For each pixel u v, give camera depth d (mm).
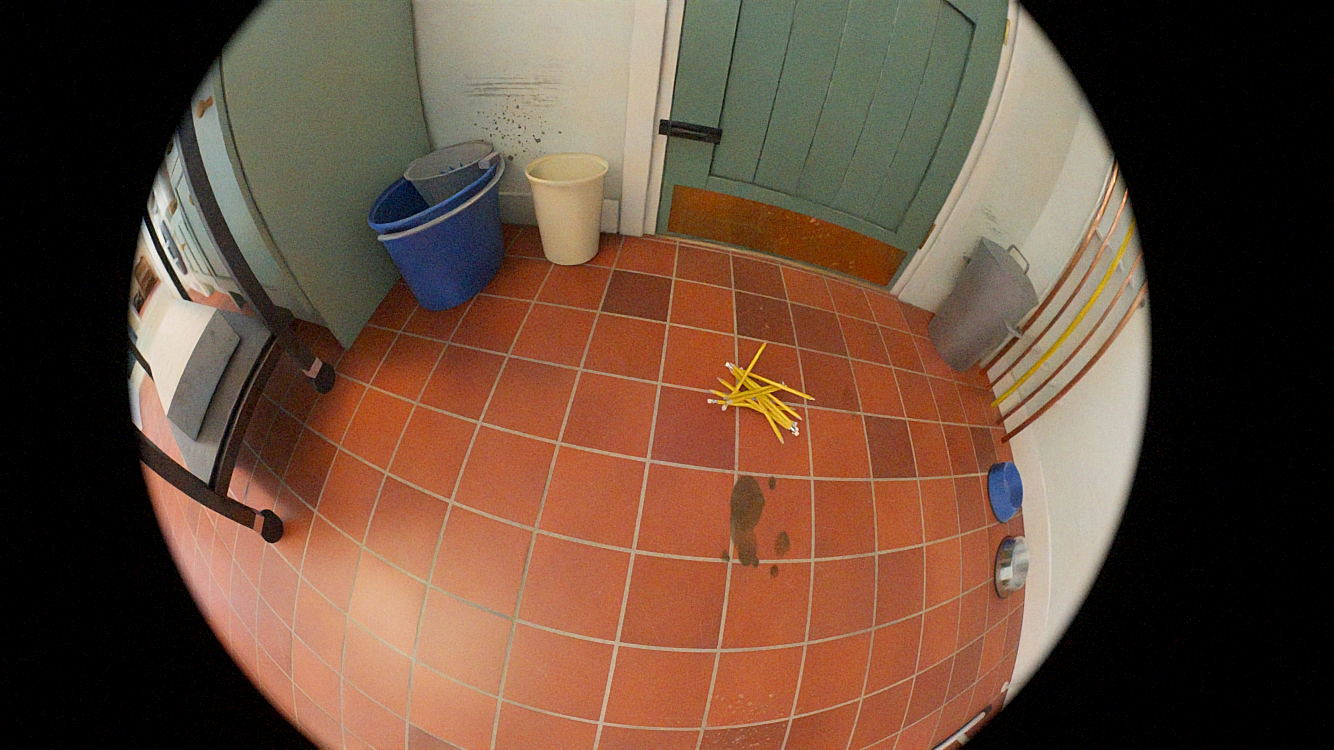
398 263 556
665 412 584
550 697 271
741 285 813
